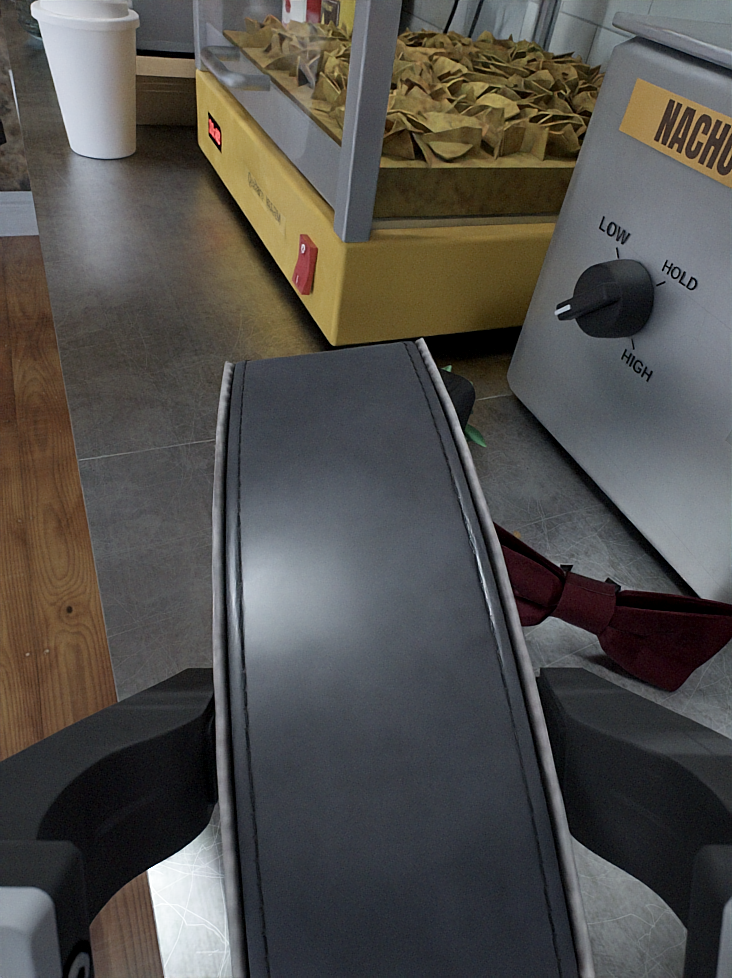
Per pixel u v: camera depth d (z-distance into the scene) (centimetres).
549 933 10.2
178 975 20.2
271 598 12.4
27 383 184.9
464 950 10.1
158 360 43.2
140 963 94.3
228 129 58.1
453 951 10.1
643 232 31.7
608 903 23.2
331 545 13.0
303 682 11.6
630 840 10.4
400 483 13.9
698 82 27.8
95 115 63.8
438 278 44.2
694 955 6.4
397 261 42.1
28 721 117.0
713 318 29.1
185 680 12.6
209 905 21.6
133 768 10.2
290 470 14.3
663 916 23.1
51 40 59.7
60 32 58.8
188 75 79.7
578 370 37.5
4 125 225.9
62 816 9.0
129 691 26.5
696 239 29.2
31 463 162.7
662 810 9.9
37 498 154.8
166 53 101.8
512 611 12.1
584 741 10.7
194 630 28.9
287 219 48.1
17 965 5.6
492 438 41.9
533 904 10.3
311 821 10.7
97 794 9.8
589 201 34.5
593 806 10.8
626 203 32.3
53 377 188.4
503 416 43.8
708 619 27.1
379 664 11.8
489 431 42.4
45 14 57.9
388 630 12.1
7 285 220.6
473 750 11.1
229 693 11.7
